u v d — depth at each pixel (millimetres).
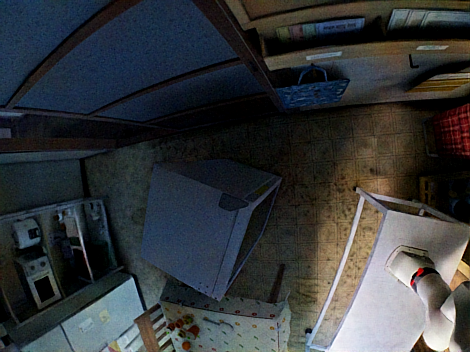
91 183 2288
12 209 1448
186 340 1157
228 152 1646
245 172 1271
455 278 737
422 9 278
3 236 1329
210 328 1071
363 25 378
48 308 1328
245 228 767
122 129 2004
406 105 1170
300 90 742
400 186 1253
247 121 1566
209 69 649
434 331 415
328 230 1462
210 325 1067
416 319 723
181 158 1795
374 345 804
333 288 1294
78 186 2215
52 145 1376
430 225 683
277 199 1563
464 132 747
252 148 1579
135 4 297
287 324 1011
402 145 1217
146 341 1137
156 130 1853
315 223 1489
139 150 1949
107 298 1765
